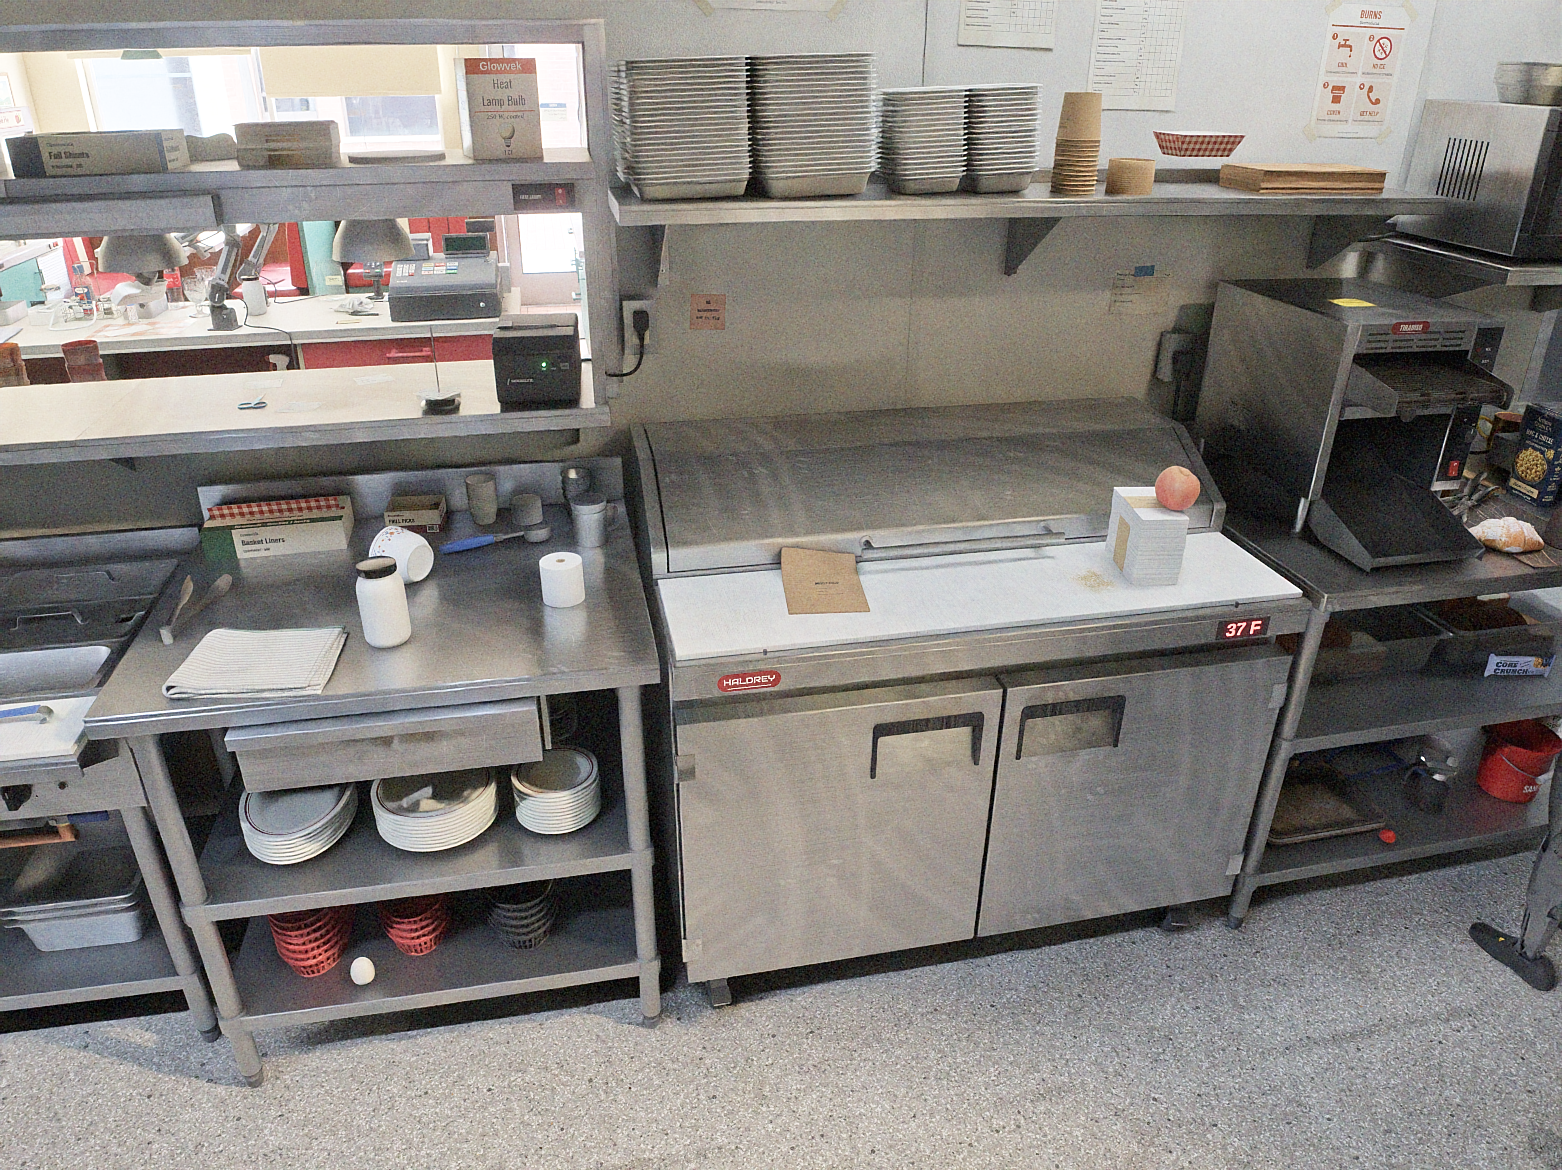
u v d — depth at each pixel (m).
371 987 2.043
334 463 2.279
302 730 1.655
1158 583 2.036
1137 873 2.246
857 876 2.080
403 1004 2.032
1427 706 2.343
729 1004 2.269
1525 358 2.815
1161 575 2.028
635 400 2.359
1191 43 2.268
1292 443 2.218
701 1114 2.027
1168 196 2.113
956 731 2.005
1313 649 2.124
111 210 1.748
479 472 2.309
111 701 1.640
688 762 1.876
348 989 2.037
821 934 2.129
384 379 2.274
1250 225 2.482
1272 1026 2.215
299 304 4.311
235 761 2.431
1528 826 2.537
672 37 2.057
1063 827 2.140
